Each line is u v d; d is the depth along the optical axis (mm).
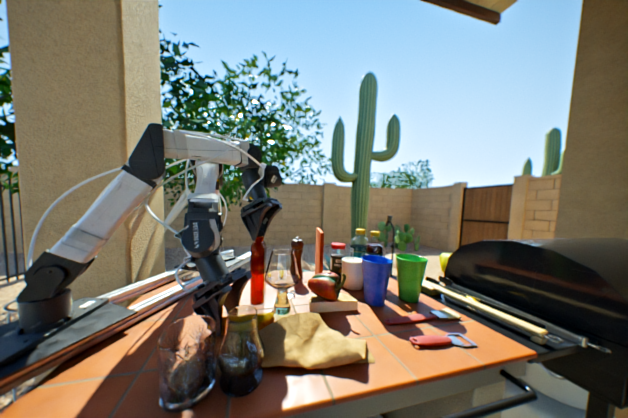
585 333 500
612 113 999
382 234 5460
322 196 5696
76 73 553
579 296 508
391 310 514
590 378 492
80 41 550
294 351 333
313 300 503
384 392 292
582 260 523
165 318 456
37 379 586
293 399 271
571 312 520
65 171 564
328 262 2525
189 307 506
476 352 369
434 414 466
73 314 375
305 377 307
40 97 539
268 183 579
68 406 255
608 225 1008
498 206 4253
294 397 274
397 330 430
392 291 631
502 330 511
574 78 1117
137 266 666
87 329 358
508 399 307
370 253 670
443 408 445
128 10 607
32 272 324
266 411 255
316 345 361
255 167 551
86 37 553
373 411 302
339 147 3933
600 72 1034
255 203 518
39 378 587
